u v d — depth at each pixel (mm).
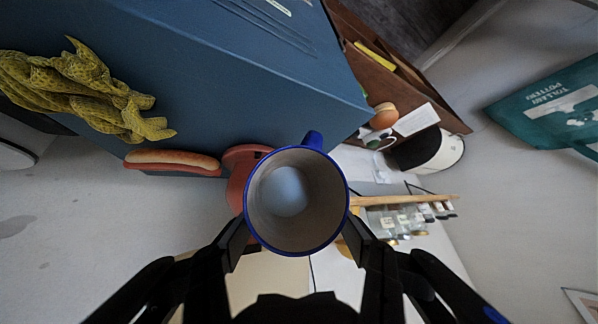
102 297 225
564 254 522
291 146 95
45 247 221
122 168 304
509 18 687
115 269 242
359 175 684
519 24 659
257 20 155
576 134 505
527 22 640
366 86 403
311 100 157
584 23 529
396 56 905
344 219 95
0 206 219
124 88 113
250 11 159
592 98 488
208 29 112
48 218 234
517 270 605
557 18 577
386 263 59
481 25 770
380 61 611
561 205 535
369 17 801
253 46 132
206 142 211
